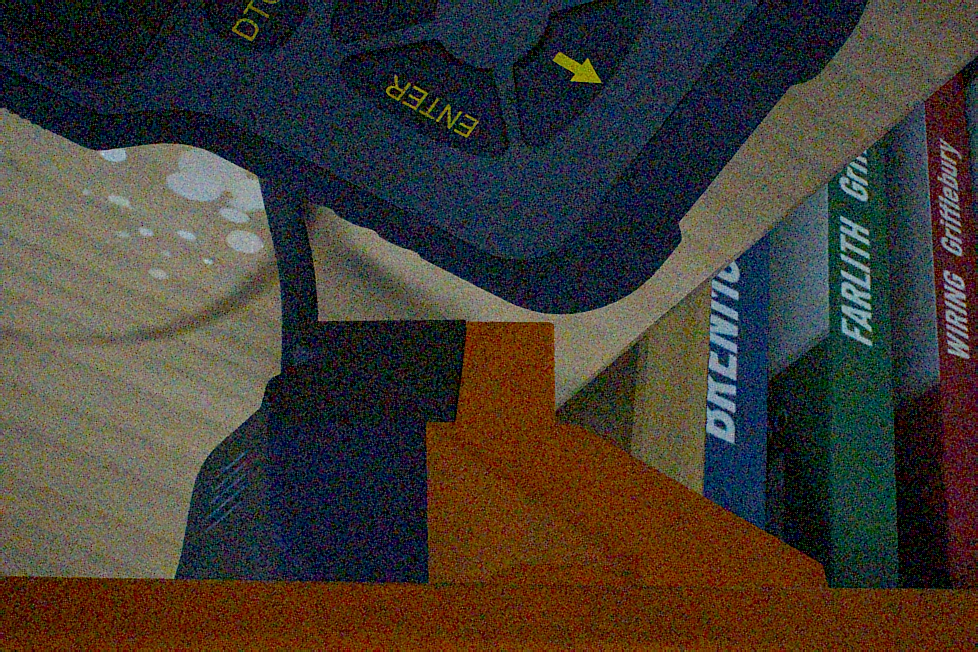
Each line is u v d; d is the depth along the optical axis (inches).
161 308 13.77
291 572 3.98
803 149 11.83
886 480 18.69
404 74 8.55
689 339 15.81
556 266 9.34
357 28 8.38
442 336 4.14
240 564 10.53
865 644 2.22
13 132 12.44
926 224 21.72
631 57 8.76
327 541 3.81
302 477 3.77
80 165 12.63
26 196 12.93
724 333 18.24
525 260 9.30
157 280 13.52
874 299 20.07
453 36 8.54
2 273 13.63
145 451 15.28
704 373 15.70
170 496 15.78
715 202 12.29
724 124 9.05
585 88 8.76
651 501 3.30
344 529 3.80
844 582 17.62
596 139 8.97
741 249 12.65
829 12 8.80
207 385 14.47
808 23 8.82
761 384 18.16
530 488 3.36
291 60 8.46
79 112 8.43
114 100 8.42
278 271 12.27
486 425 3.68
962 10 10.81
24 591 2.39
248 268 13.31
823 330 19.48
